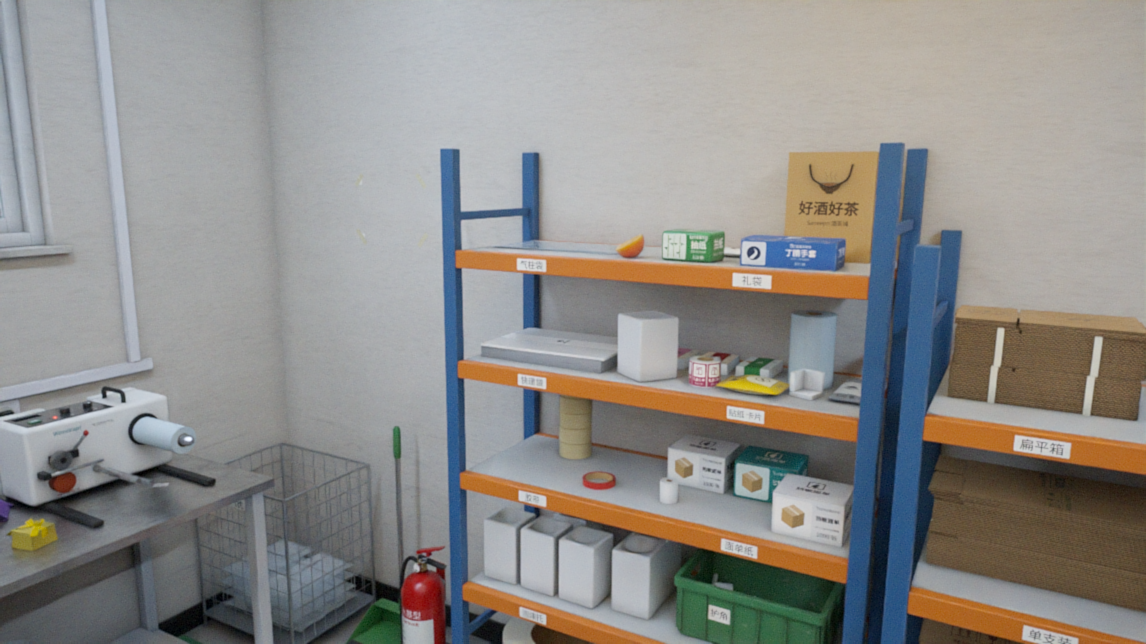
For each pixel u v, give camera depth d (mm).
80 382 2604
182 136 2850
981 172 1960
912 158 1997
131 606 2858
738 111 2231
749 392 1955
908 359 1591
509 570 2427
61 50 2477
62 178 2515
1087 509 1648
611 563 2365
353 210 3011
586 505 2156
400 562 3004
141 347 2794
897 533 1657
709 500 2172
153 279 2808
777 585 2301
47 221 2511
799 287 1778
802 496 1935
